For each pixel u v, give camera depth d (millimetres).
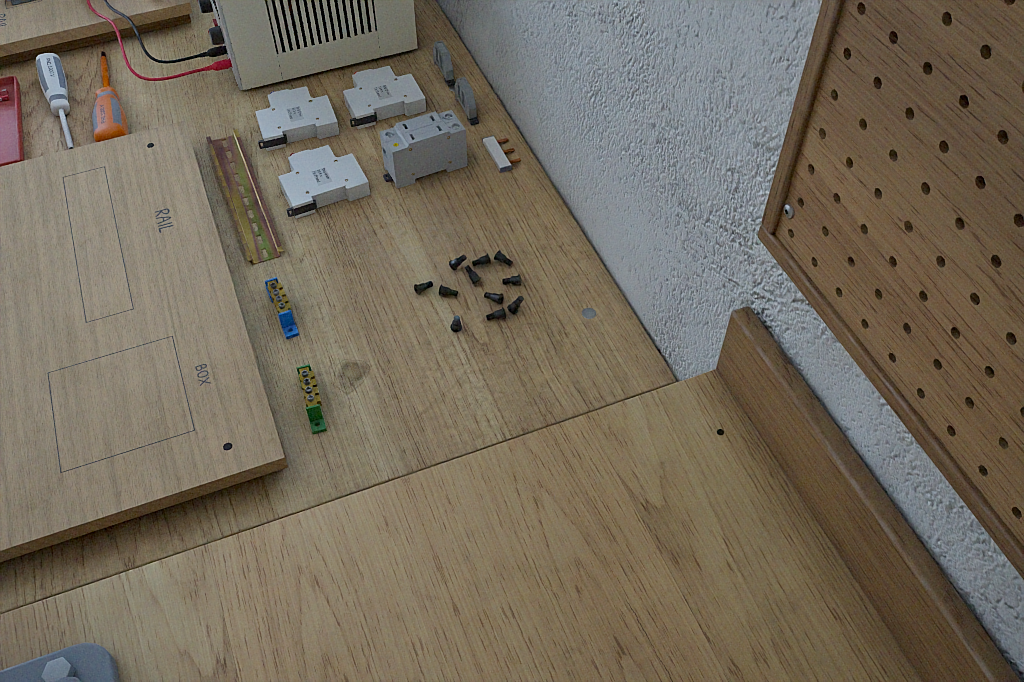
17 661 590
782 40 554
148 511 742
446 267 932
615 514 655
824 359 616
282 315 867
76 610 611
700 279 753
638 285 878
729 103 631
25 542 712
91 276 878
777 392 647
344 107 1085
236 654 594
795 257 569
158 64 1136
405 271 929
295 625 606
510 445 689
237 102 1091
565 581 624
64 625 605
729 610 612
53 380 805
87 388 800
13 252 897
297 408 830
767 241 586
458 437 811
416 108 1072
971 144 408
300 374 825
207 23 1189
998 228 408
